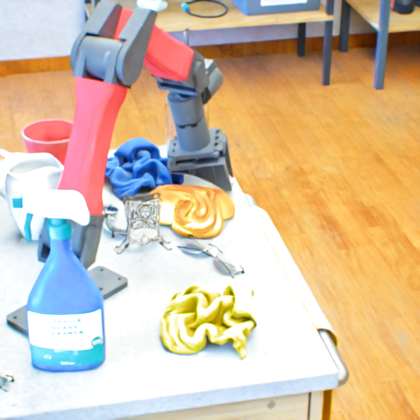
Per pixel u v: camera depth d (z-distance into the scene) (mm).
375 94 4726
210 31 5042
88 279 1482
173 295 1665
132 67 1607
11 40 4857
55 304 1475
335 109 4581
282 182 3988
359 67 5009
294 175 4038
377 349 3079
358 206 3827
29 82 4839
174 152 1947
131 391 1492
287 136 4342
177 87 1867
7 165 1815
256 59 5097
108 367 1540
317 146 4260
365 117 4508
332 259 3510
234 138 4324
